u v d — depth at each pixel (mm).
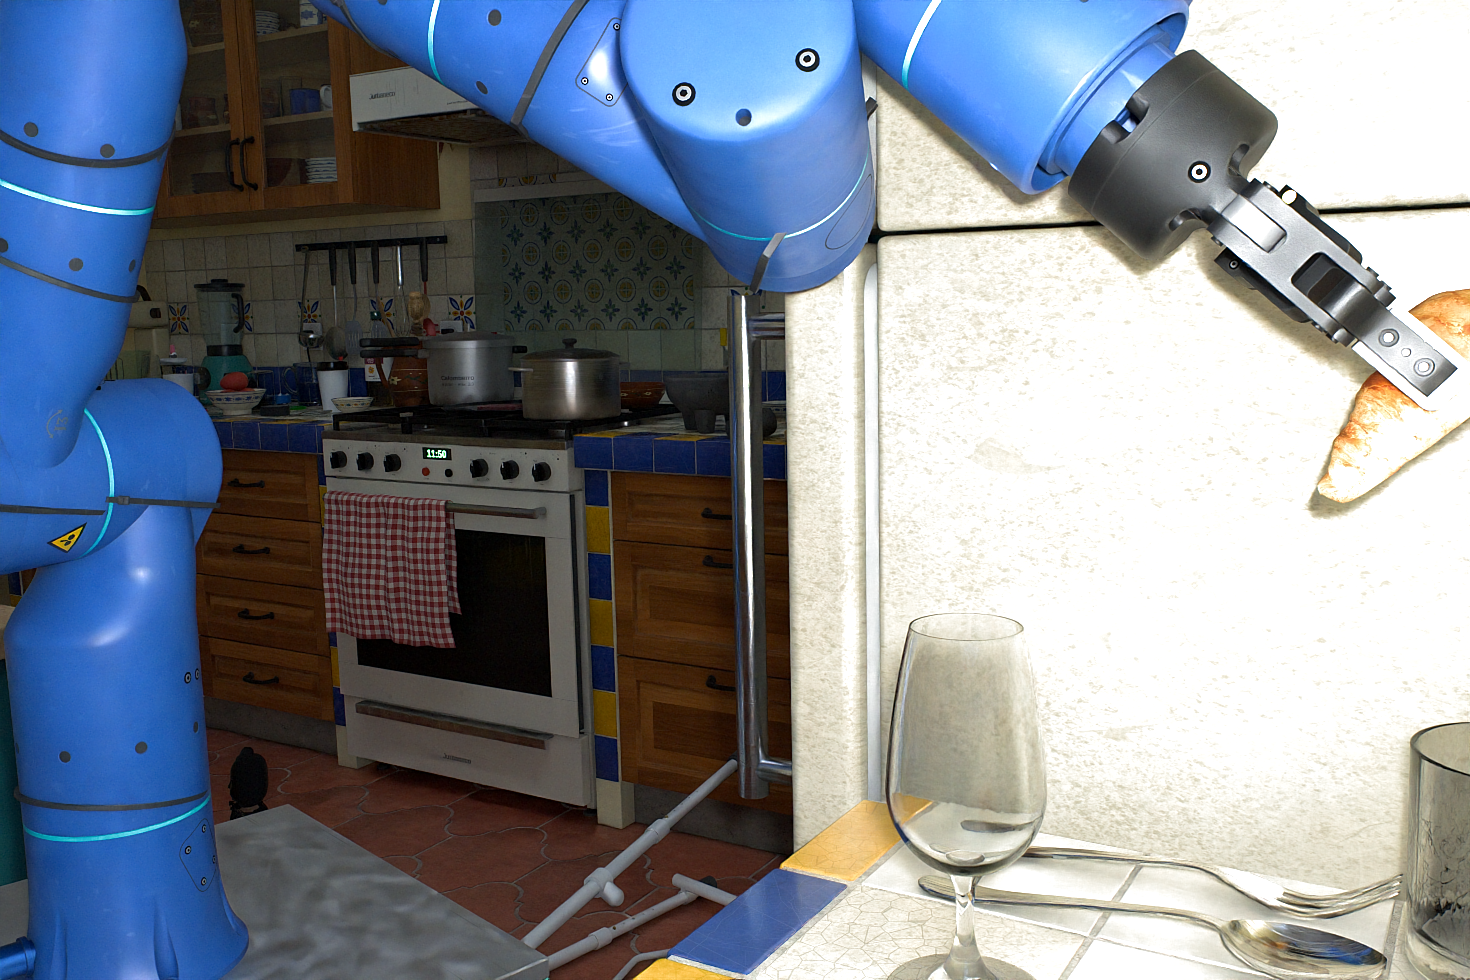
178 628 921
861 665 812
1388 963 560
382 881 1097
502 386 3463
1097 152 532
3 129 742
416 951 977
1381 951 568
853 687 812
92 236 775
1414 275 624
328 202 3562
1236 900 619
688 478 2777
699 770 2875
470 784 3305
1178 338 683
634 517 2873
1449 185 611
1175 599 701
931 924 602
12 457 808
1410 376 480
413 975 942
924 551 772
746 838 2886
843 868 663
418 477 3111
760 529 878
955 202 734
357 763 3431
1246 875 624
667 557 2833
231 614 3614
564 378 2918
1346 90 628
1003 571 749
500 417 3073
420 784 3313
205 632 3677
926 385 758
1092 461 714
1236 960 563
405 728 3265
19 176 748
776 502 2679
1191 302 677
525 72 679
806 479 806
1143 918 603
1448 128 608
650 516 2849
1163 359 688
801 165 581
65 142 745
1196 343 678
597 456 2850
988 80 538
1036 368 723
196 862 944
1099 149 531
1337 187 635
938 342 751
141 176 783
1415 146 616
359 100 3266
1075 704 738
